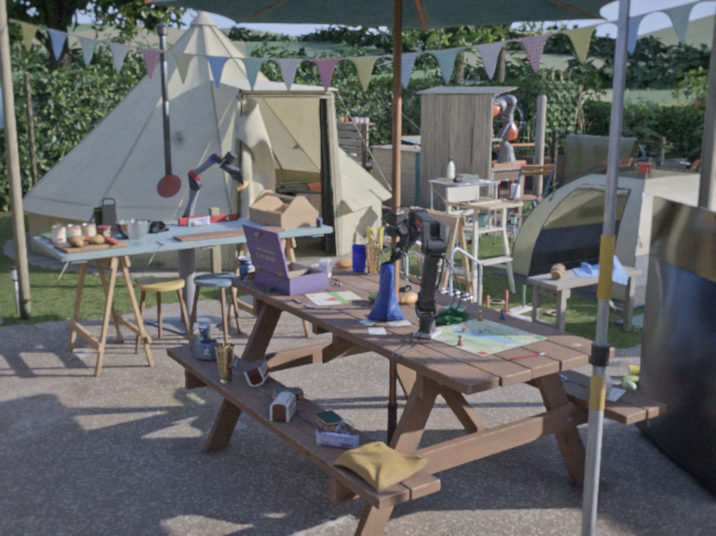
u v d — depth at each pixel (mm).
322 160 8087
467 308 3584
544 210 7433
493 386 2722
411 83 14693
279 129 10292
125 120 8478
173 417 4255
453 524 3223
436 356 2939
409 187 10737
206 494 3451
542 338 3146
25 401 4461
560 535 3147
